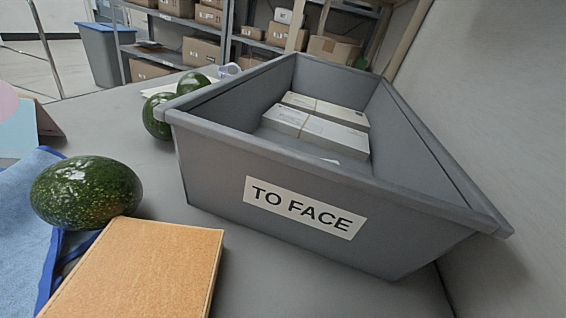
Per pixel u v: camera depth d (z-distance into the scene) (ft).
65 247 0.642
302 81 2.382
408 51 2.433
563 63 0.717
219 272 0.698
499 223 0.532
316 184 0.638
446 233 0.610
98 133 1.125
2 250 0.567
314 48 3.100
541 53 0.808
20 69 7.582
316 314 0.662
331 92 2.361
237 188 0.745
